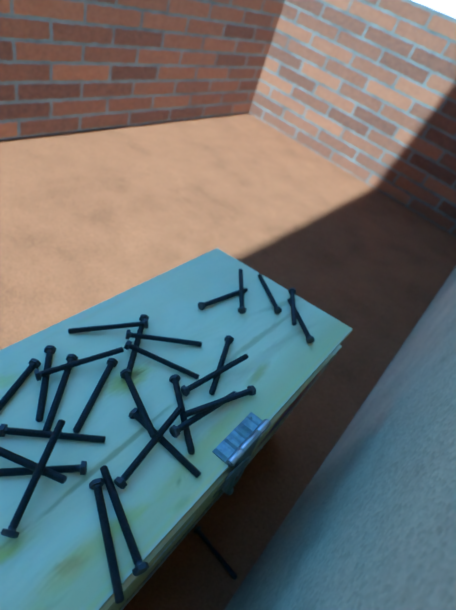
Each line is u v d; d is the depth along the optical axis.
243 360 0.544
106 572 0.341
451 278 1.547
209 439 0.459
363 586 0.273
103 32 1.497
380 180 2.220
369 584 0.267
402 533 0.280
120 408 0.467
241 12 1.957
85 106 1.635
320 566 0.385
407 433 0.460
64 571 0.336
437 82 1.883
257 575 0.626
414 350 0.946
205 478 0.422
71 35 1.416
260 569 0.640
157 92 1.874
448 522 0.236
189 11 1.726
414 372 0.721
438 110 1.925
